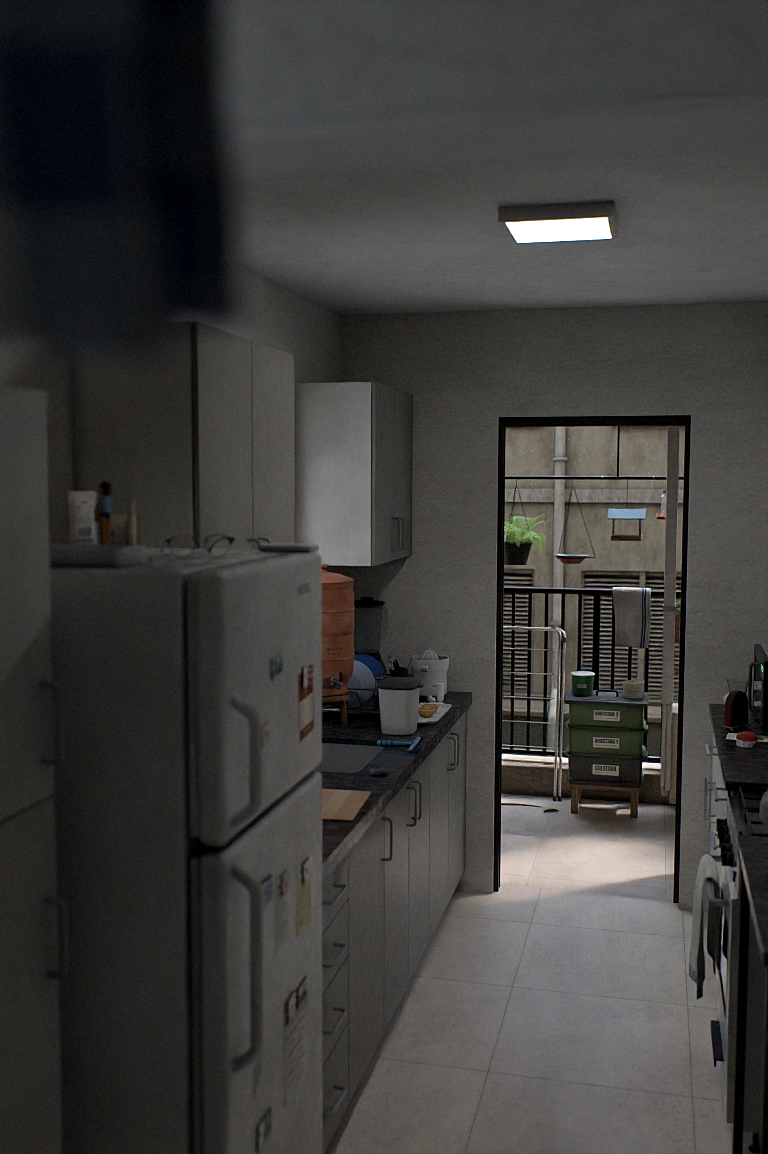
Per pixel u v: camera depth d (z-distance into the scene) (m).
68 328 0.335
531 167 2.626
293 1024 2.352
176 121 0.354
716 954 3.358
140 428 2.713
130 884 1.995
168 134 0.355
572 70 0.785
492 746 5.023
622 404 4.774
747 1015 3.079
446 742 4.556
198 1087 2.009
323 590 4.141
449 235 3.366
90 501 2.401
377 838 3.444
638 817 6.219
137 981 2.007
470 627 5.004
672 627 6.053
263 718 2.131
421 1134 3.213
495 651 4.995
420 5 0.806
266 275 4.041
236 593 1.980
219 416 2.803
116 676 1.969
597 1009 3.971
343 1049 3.113
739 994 3.024
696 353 4.688
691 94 0.768
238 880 1.985
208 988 1.976
